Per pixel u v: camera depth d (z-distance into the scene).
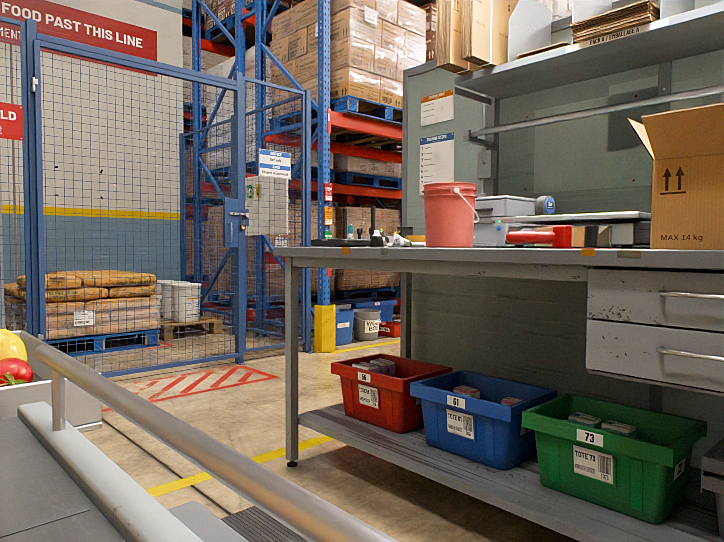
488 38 1.863
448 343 2.551
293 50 5.117
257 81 4.099
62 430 0.432
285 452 2.194
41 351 0.451
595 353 1.241
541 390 1.828
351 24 4.546
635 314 1.174
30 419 0.462
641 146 1.896
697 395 1.788
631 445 1.347
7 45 5.028
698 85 1.762
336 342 4.788
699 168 1.110
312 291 6.105
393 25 4.897
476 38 1.815
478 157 2.239
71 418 0.624
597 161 2.011
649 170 1.879
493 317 2.364
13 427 0.450
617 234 1.463
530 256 1.318
